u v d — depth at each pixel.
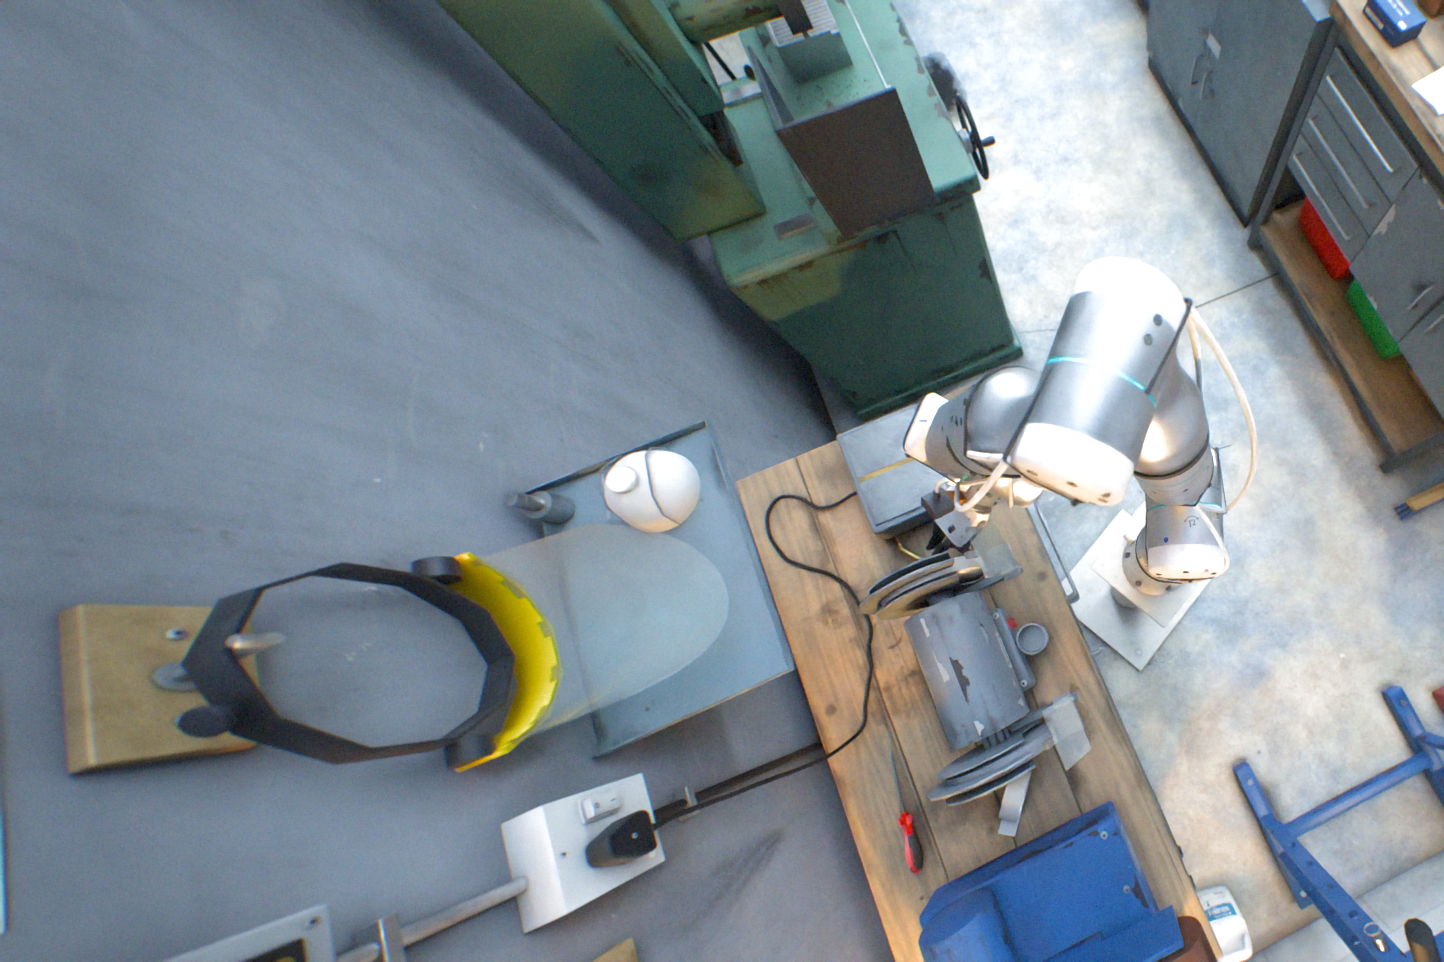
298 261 0.551
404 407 0.589
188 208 0.485
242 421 0.458
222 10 0.586
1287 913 1.703
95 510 0.368
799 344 1.535
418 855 0.447
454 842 0.472
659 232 1.348
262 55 0.606
